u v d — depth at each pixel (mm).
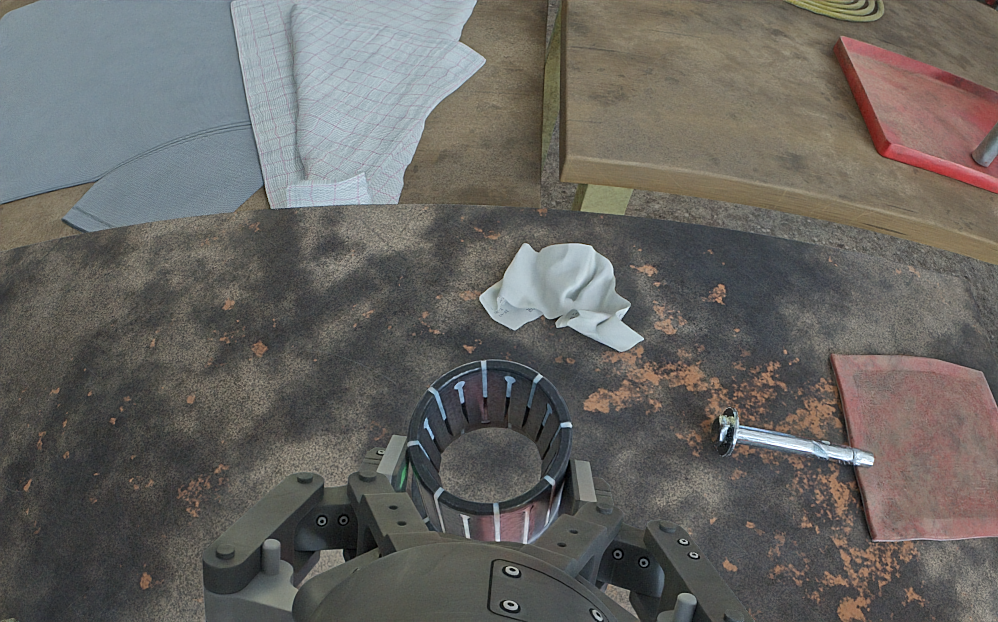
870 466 515
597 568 224
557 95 1048
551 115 1088
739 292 544
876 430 536
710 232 555
